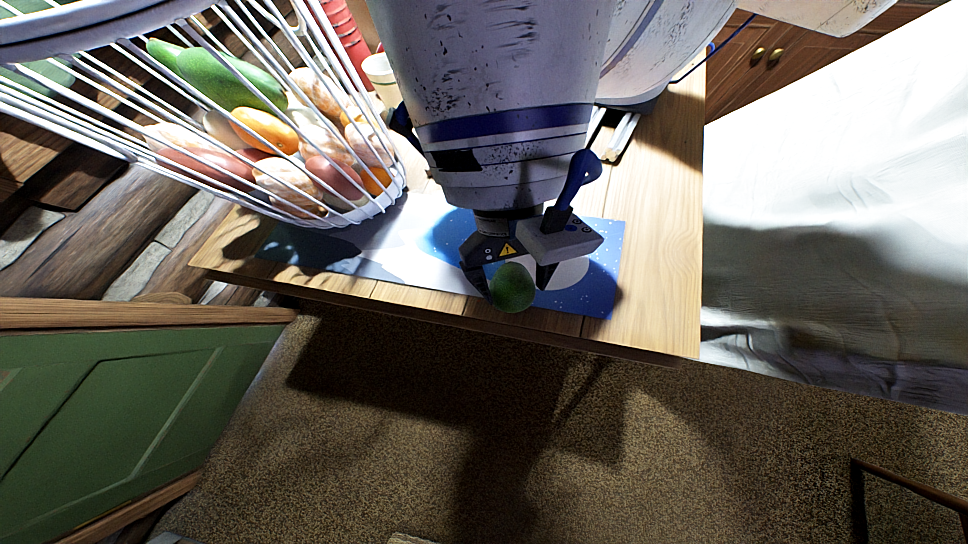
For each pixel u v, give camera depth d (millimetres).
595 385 927
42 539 574
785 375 418
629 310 303
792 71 816
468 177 102
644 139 403
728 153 625
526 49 65
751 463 821
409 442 886
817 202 477
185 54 200
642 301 306
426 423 906
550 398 918
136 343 629
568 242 98
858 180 419
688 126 409
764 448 834
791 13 226
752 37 750
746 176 596
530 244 106
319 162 235
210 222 722
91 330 553
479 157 92
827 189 457
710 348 522
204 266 352
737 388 903
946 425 835
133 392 657
